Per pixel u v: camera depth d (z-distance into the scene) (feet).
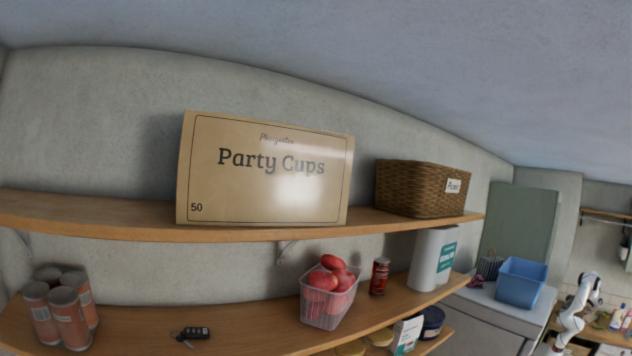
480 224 4.592
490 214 4.593
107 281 1.340
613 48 0.434
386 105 2.604
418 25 1.022
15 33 0.427
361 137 2.517
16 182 0.824
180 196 1.063
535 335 2.038
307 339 1.587
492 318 2.683
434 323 2.710
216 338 1.411
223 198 1.170
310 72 1.905
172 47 1.399
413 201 2.079
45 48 0.817
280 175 1.308
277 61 1.718
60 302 0.720
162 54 1.437
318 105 2.209
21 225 0.518
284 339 1.553
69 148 1.127
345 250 2.559
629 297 2.562
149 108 1.457
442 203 2.238
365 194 2.624
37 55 0.781
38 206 0.716
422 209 2.063
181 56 1.521
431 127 3.188
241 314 1.785
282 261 2.159
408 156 2.956
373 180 2.667
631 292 2.545
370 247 2.758
